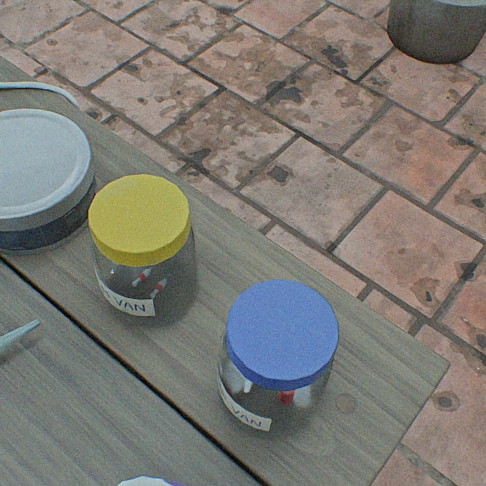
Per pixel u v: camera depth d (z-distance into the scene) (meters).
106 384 0.392
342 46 1.800
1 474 0.357
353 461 0.371
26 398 0.384
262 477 0.364
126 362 0.403
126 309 0.395
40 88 0.551
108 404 0.385
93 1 1.875
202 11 1.871
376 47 1.805
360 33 1.841
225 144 1.544
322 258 1.353
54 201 0.415
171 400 0.389
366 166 1.521
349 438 0.379
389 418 0.388
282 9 1.895
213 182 1.468
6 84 0.545
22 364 0.398
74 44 1.750
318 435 0.379
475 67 1.771
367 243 1.383
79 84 1.652
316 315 0.325
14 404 0.382
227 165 1.502
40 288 0.433
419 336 1.250
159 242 0.348
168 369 0.400
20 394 0.386
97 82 1.663
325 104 1.649
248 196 1.448
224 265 0.450
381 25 1.870
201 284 0.439
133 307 0.389
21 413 0.379
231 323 0.320
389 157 1.543
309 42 1.805
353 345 0.416
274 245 0.462
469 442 1.127
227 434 0.377
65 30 1.786
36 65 1.689
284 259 0.455
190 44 1.774
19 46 1.737
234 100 1.642
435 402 1.169
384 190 1.481
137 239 0.348
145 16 1.843
